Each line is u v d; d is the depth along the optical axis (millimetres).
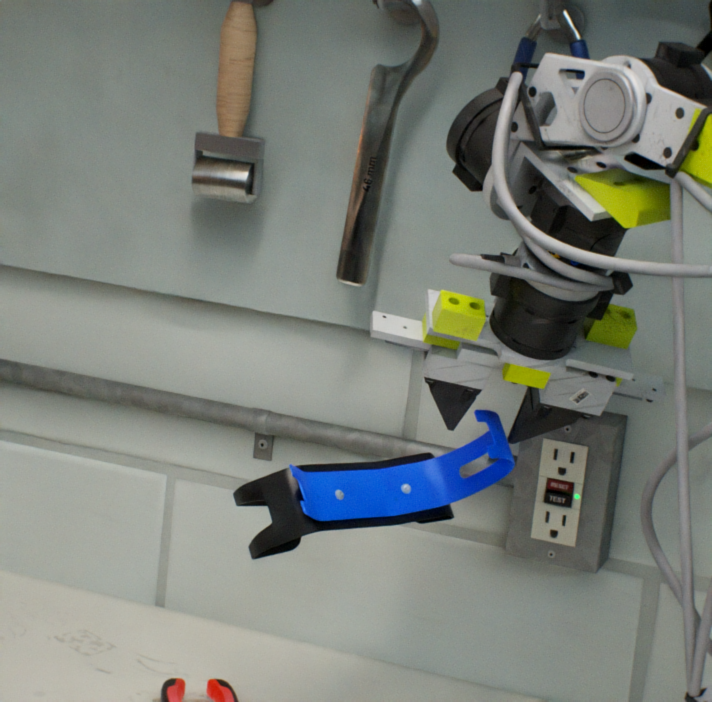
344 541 1483
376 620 1486
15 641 1450
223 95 1380
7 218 1521
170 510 1538
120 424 1537
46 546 1586
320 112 1405
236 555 1521
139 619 1518
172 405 1492
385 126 1346
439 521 1451
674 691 1407
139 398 1502
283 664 1457
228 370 1492
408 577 1469
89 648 1450
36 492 1579
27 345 1556
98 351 1532
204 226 1458
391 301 1413
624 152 1079
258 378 1484
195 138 1402
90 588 1578
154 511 1541
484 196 1169
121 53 1456
